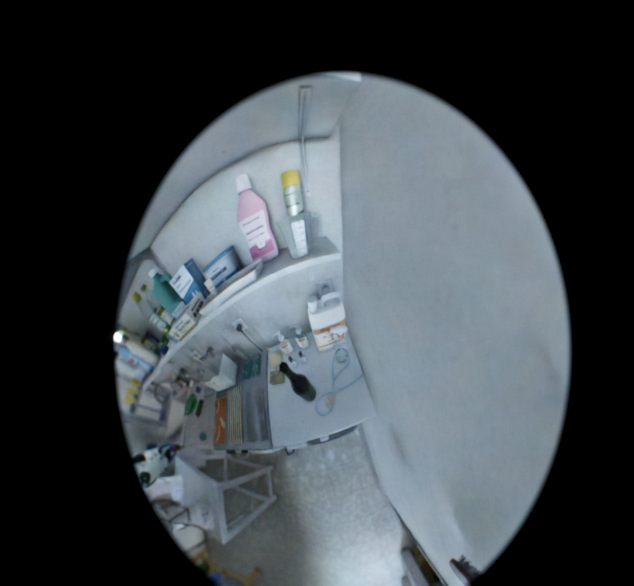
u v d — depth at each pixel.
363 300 0.427
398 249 0.176
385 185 0.120
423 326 0.179
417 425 0.239
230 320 0.485
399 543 0.482
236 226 0.219
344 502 0.827
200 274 0.217
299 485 0.907
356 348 0.709
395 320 0.265
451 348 0.126
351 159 0.142
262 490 0.807
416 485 0.241
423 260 0.133
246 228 0.209
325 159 0.168
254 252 0.280
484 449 0.063
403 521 0.344
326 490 0.897
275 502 0.761
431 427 0.187
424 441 0.211
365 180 0.153
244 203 0.152
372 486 0.901
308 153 0.139
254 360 0.670
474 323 0.082
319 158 0.161
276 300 0.558
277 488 0.855
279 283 0.497
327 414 0.537
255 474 0.657
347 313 0.719
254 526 0.524
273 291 0.513
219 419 0.468
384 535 0.574
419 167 0.054
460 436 0.110
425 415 0.206
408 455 0.293
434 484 0.160
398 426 0.350
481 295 0.065
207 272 0.206
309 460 1.056
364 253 0.307
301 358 0.617
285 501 0.789
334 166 0.193
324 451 1.110
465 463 0.090
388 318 0.294
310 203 0.284
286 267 0.271
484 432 0.068
